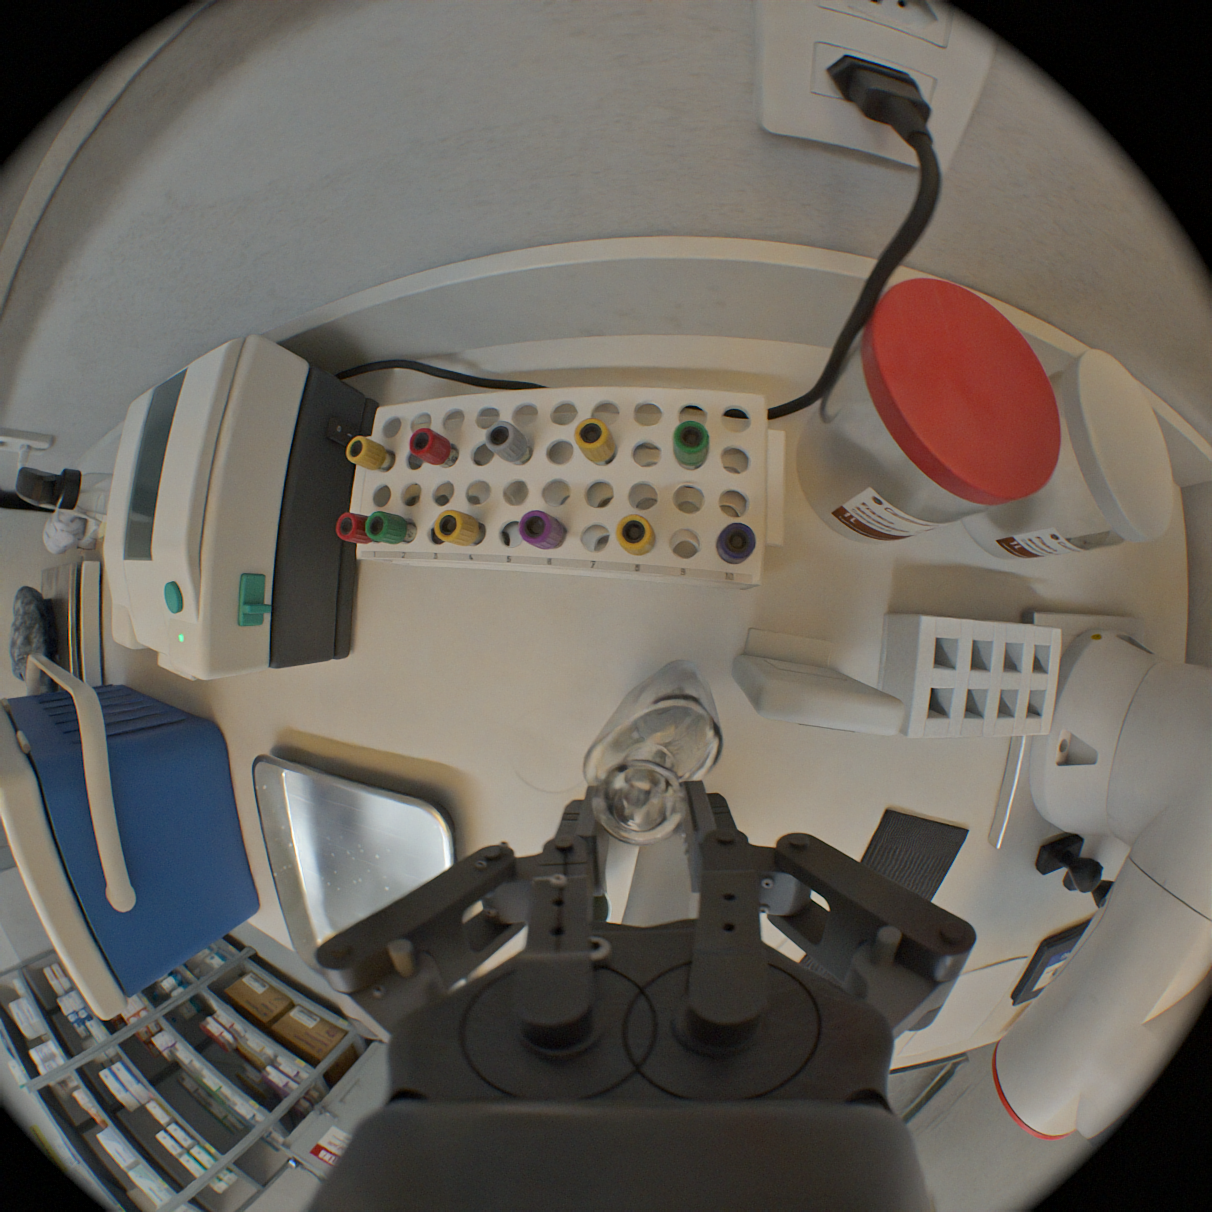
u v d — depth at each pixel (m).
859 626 0.235
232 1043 1.145
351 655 0.323
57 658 0.439
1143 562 0.150
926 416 0.105
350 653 0.323
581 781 0.283
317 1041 1.360
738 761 0.257
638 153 0.118
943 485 0.115
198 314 0.198
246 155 0.082
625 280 0.197
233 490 0.193
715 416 0.195
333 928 0.357
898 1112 0.267
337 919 0.354
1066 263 0.064
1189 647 0.125
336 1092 1.101
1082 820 0.136
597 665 0.276
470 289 0.210
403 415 0.237
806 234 0.148
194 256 0.138
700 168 0.122
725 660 0.257
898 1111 0.267
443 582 0.299
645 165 0.126
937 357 0.101
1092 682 0.143
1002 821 0.196
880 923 0.062
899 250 0.076
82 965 0.144
